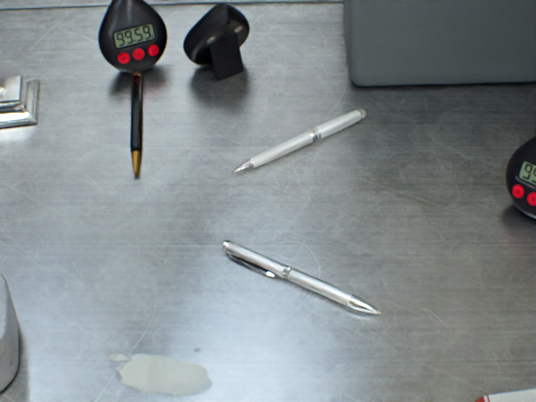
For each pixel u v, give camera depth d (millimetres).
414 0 942
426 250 862
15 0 1130
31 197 924
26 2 1132
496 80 1008
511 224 879
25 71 1056
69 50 1079
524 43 976
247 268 855
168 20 1109
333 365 783
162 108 1004
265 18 1105
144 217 901
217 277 850
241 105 1003
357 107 995
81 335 811
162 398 767
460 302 821
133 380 778
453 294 827
